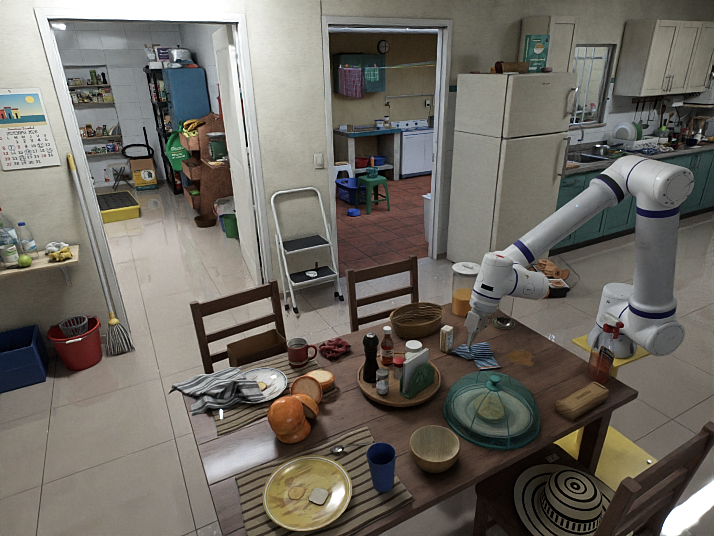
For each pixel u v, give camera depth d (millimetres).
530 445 1386
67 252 2779
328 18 3274
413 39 7553
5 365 2783
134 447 2405
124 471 2263
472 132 3857
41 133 2721
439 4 3657
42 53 2599
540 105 3588
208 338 2010
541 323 3460
